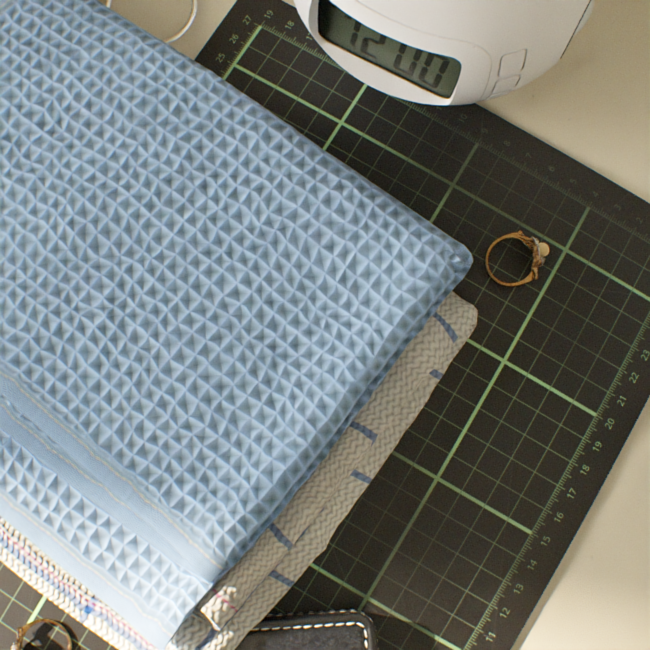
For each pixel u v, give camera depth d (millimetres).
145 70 381
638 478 373
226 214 366
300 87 402
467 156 397
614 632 361
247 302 359
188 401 352
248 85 403
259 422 350
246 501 337
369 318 352
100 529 347
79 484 348
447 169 395
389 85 375
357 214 363
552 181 395
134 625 334
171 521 342
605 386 378
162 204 367
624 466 374
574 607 363
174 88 378
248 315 358
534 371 379
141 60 383
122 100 376
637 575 365
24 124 376
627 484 372
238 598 334
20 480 351
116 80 379
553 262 388
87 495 347
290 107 401
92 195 367
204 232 364
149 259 362
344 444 354
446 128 399
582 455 372
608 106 404
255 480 341
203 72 382
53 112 377
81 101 377
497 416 375
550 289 385
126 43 386
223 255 363
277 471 340
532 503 368
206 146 371
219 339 356
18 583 361
